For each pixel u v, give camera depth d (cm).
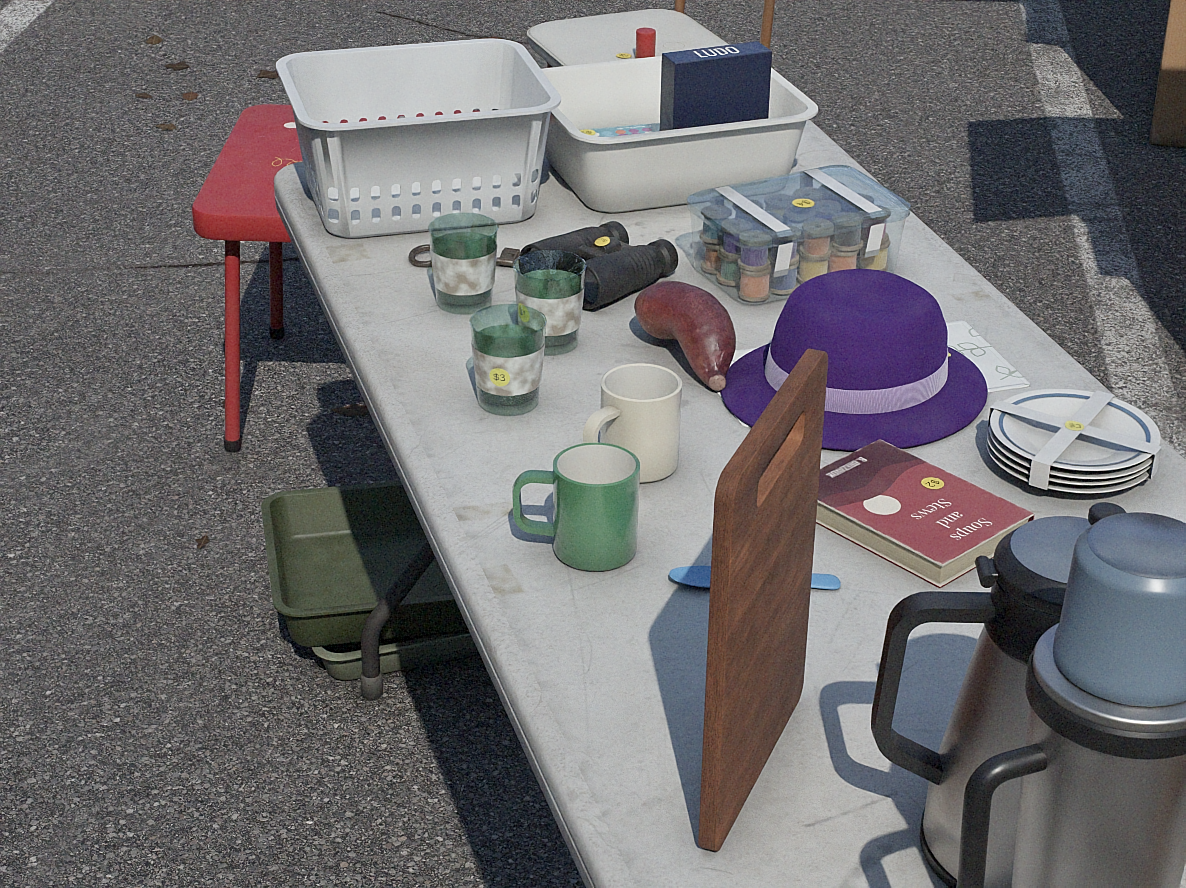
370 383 227.0
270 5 571.5
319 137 250.3
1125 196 464.4
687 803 165.9
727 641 150.5
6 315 405.6
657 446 206.4
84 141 483.9
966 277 251.5
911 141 491.4
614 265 241.1
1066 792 129.1
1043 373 230.3
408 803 280.7
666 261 247.9
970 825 130.4
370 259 253.6
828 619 188.4
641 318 231.6
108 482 351.9
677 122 266.6
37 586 324.5
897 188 466.7
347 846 273.0
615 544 193.2
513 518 202.5
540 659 182.4
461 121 252.8
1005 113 508.1
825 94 517.8
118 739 291.8
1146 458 205.6
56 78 519.6
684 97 265.3
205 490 350.1
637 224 263.8
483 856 271.7
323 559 320.5
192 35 549.1
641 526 201.6
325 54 270.0
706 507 204.8
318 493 323.8
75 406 374.5
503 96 276.9
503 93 276.8
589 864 161.3
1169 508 205.9
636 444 206.0
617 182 263.2
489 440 215.7
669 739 172.9
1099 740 125.5
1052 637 131.6
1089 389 227.2
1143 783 126.7
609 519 191.5
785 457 157.9
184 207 451.9
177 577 327.2
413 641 302.7
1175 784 127.4
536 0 578.8
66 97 508.3
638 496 193.8
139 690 301.7
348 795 282.0
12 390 379.4
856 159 481.2
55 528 339.1
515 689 179.2
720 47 268.0
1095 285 424.3
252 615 318.5
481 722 296.3
